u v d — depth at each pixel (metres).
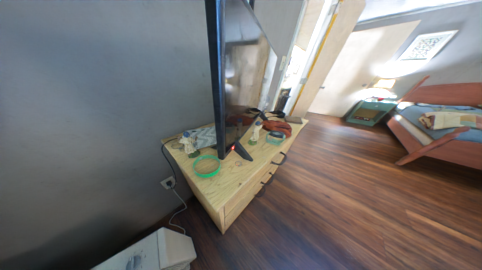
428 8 1.417
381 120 2.223
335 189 0.933
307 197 0.875
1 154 0.219
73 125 0.270
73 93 0.246
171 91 0.390
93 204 0.397
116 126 0.332
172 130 0.472
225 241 0.643
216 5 0.097
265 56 0.290
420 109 1.417
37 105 0.221
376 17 1.704
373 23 1.781
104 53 0.248
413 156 1.063
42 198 0.294
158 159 0.497
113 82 0.281
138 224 0.622
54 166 0.282
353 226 0.694
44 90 0.219
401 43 1.642
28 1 0.167
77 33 0.212
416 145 1.094
